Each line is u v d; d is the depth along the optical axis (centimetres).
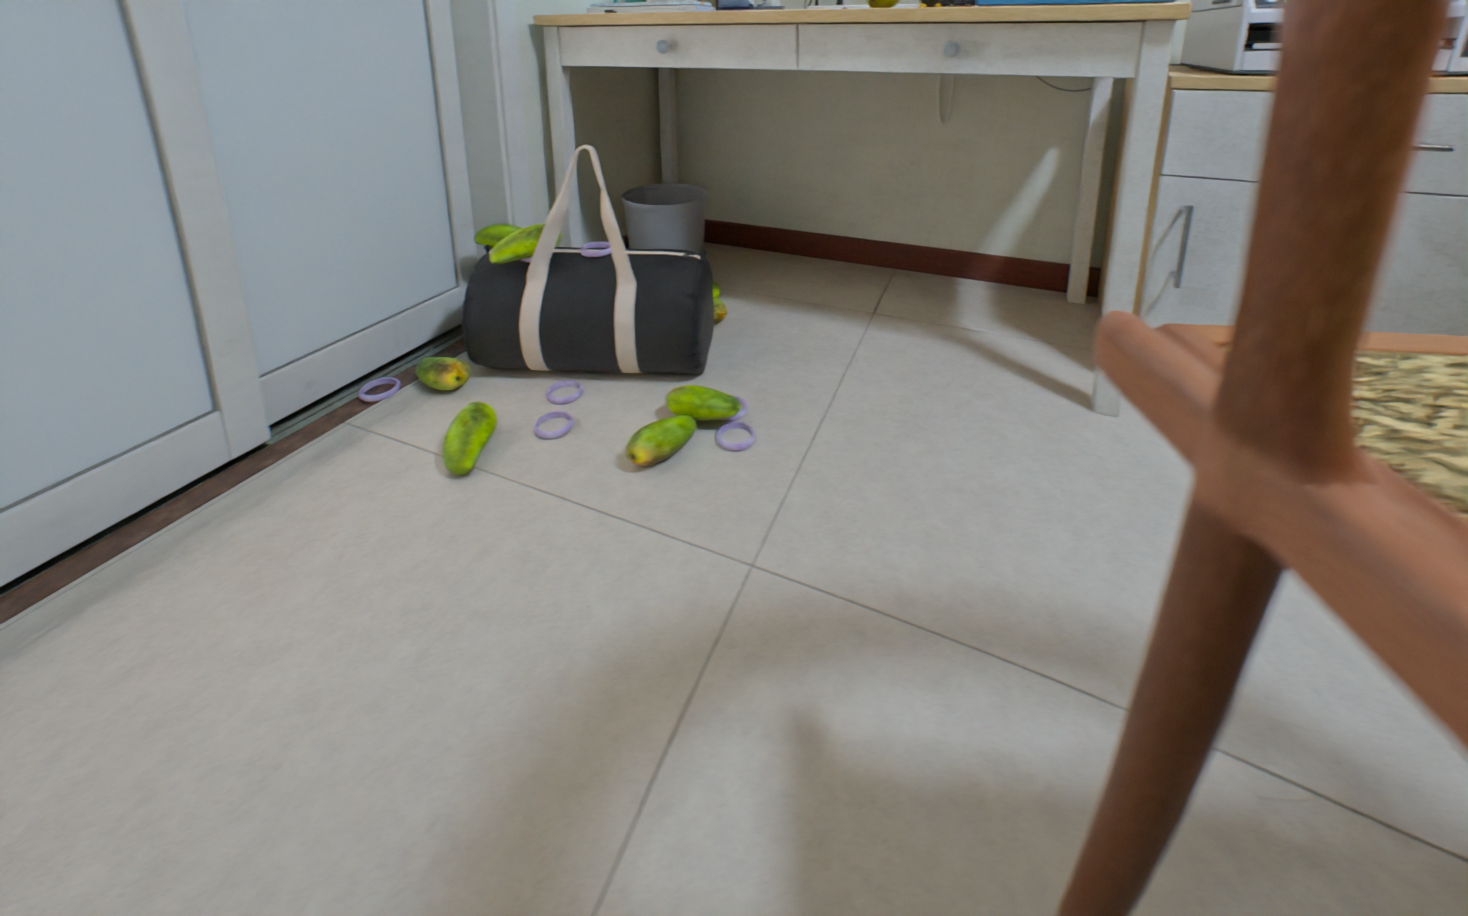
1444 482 28.4
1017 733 61.4
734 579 77.5
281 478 96.3
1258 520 30.0
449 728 62.1
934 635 70.5
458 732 61.7
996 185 165.7
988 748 60.1
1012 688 65.2
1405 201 98.0
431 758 59.8
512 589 76.4
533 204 148.6
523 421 109.3
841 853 53.0
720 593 75.6
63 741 63.8
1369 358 38.5
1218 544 31.8
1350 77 24.2
